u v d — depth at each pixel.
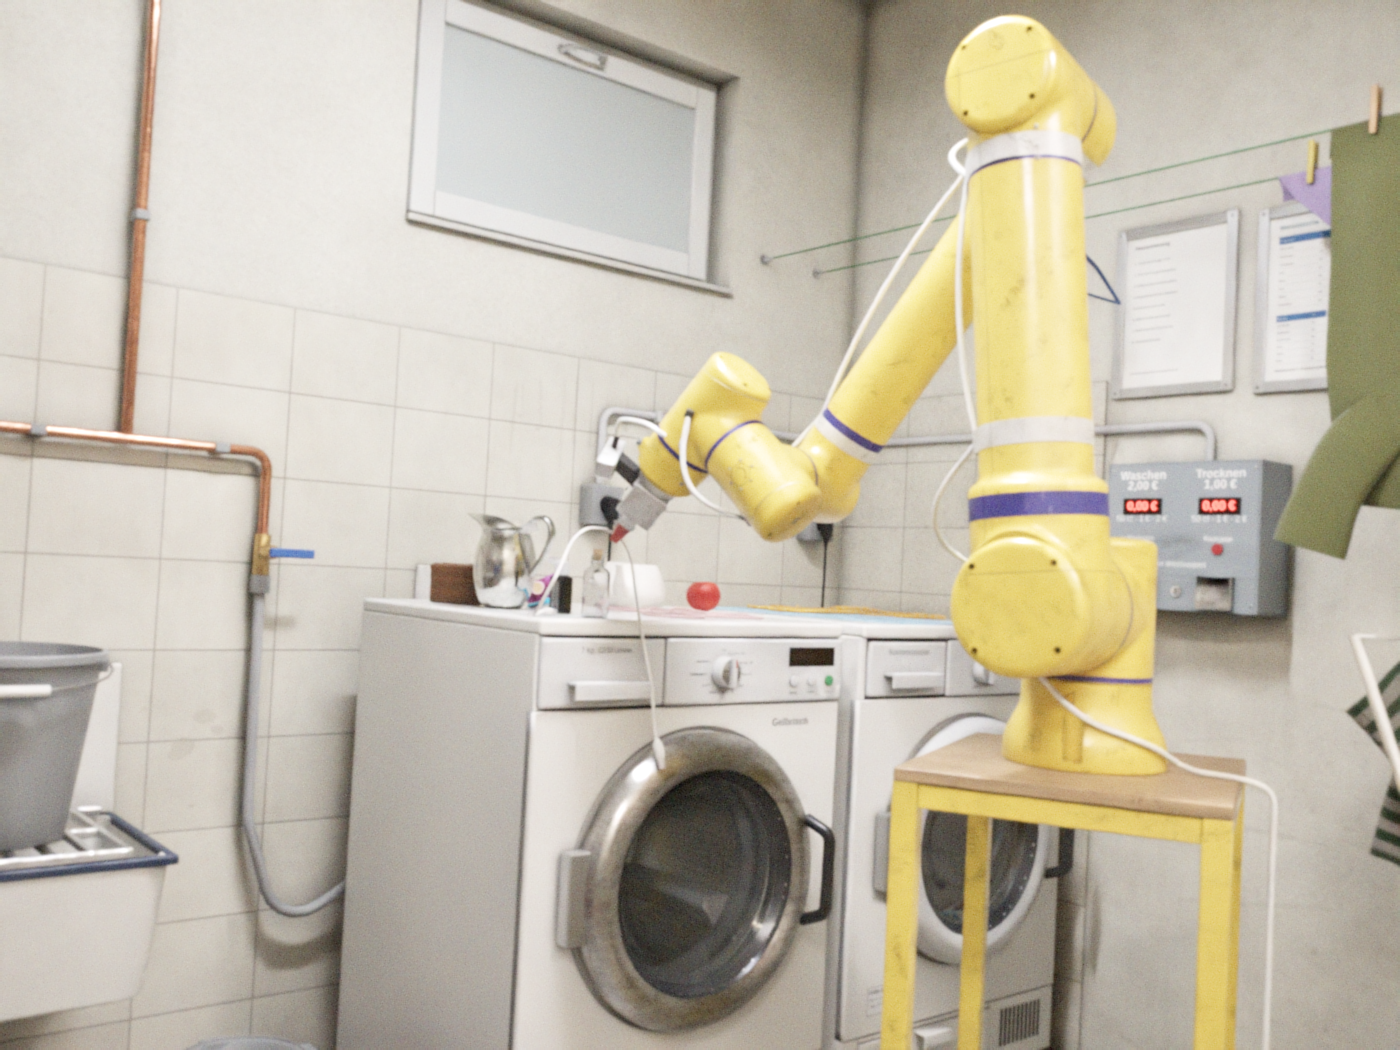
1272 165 2.321
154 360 2.079
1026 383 1.428
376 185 2.328
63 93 1.994
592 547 2.632
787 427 2.979
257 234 2.190
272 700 2.208
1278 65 2.324
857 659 2.174
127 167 2.055
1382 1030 2.088
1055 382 1.424
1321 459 1.913
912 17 3.029
